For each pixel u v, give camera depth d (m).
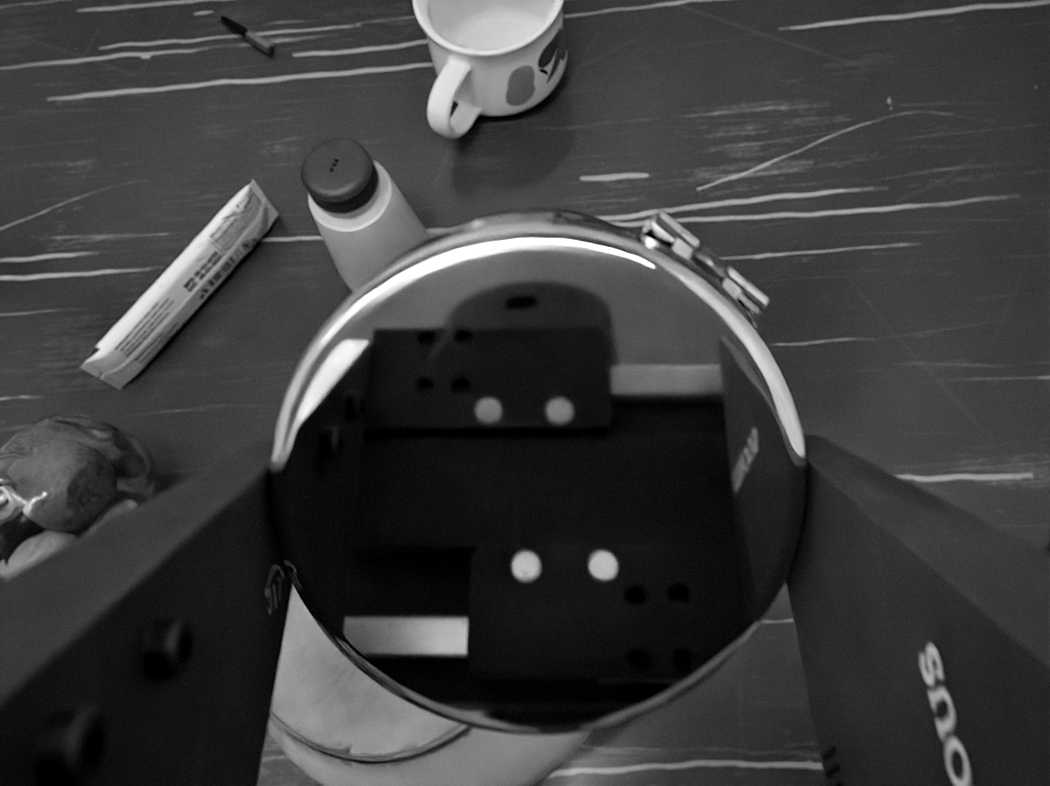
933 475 0.488
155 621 0.086
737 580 0.121
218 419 0.538
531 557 0.120
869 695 0.100
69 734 0.067
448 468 0.118
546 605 0.122
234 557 0.109
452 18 0.584
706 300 0.112
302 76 0.610
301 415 0.116
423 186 0.575
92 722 0.069
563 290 0.112
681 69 0.583
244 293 0.563
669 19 0.596
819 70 0.573
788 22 0.586
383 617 0.123
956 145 0.547
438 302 0.113
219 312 0.561
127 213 0.589
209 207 0.585
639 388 0.115
